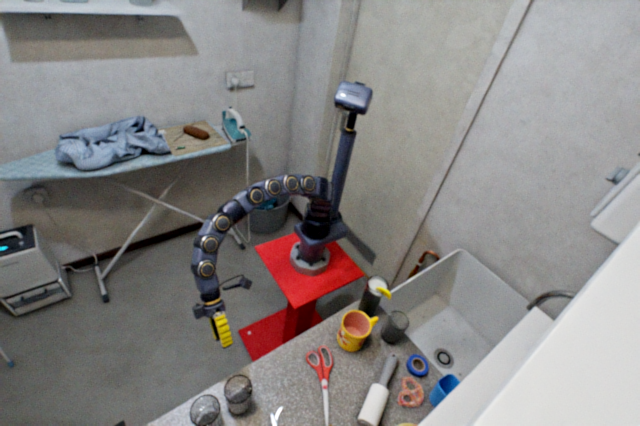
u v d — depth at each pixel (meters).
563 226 1.107
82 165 1.350
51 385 1.526
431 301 1.584
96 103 1.534
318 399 0.847
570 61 0.950
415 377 0.933
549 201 1.118
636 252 0.256
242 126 1.727
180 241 2.308
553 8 0.942
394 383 0.911
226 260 2.250
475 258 1.439
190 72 1.705
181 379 1.640
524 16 1.000
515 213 1.229
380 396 0.829
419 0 1.365
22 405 1.449
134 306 1.889
